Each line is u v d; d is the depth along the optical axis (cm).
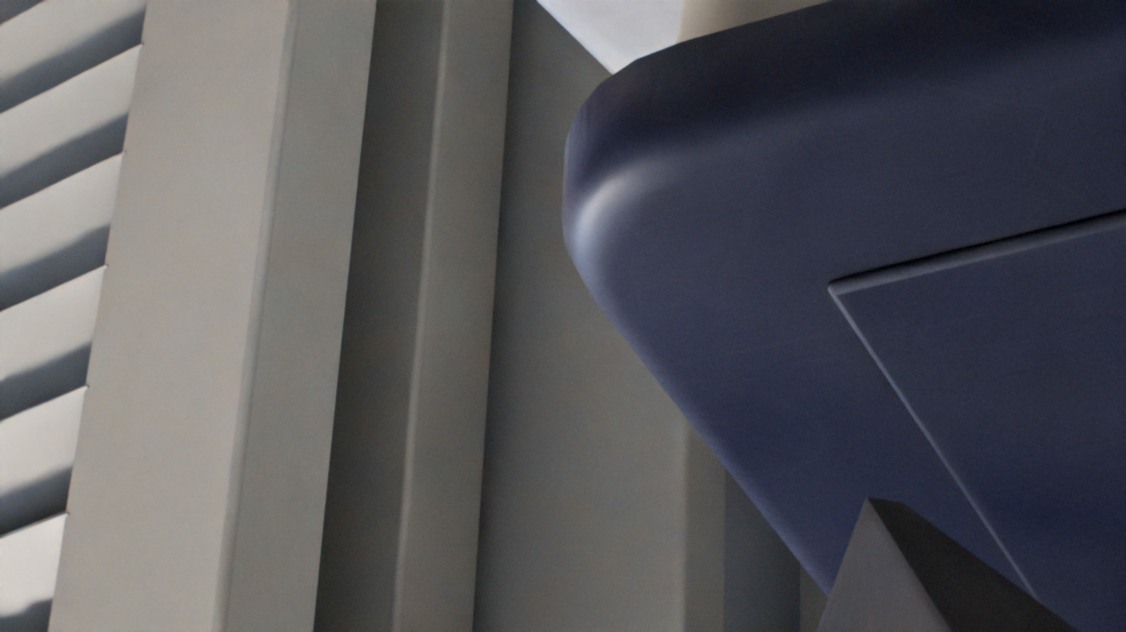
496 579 65.6
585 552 64.4
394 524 62.7
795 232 29.5
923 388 31.3
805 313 30.6
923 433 32.3
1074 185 28.7
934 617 10.4
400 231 67.4
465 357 66.7
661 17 42.6
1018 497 33.0
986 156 28.4
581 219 29.7
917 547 11.1
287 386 60.5
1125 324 30.3
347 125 65.4
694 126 28.6
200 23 67.1
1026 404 31.5
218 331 60.9
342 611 62.2
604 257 30.0
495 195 70.0
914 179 28.7
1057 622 10.5
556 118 72.3
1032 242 29.2
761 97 28.4
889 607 11.0
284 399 60.3
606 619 63.1
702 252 29.8
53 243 67.9
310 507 59.9
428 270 66.5
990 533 34.0
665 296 30.4
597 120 29.6
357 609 62.0
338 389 65.9
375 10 72.2
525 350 68.8
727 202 29.1
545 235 70.4
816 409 32.0
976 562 11.0
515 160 72.4
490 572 65.8
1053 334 30.5
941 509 33.6
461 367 66.4
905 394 31.5
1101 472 32.6
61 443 63.5
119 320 63.3
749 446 32.7
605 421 66.1
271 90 64.1
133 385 61.8
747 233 29.5
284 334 61.0
